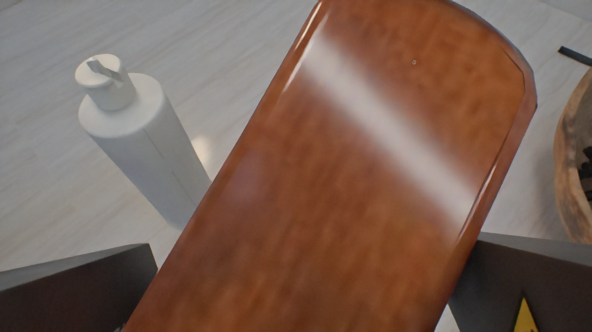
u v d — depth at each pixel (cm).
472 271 8.1
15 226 41.3
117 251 8.8
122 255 8.7
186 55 55.3
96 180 44.1
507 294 6.8
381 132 8.1
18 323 5.4
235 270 7.6
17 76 54.4
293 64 8.4
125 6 62.6
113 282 8.2
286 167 8.0
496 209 39.8
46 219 41.6
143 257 9.9
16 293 5.4
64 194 43.2
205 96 50.6
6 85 53.5
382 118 8.1
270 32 57.3
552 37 53.9
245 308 7.4
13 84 53.6
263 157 8.0
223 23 59.0
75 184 43.9
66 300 6.5
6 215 42.1
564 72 50.1
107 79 23.1
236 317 7.4
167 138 27.8
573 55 50.8
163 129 27.0
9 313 5.2
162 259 38.5
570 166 31.3
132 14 61.3
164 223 40.7
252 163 8.0
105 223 41.0
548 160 42.8
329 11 8.6
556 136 35.1
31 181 44.4
